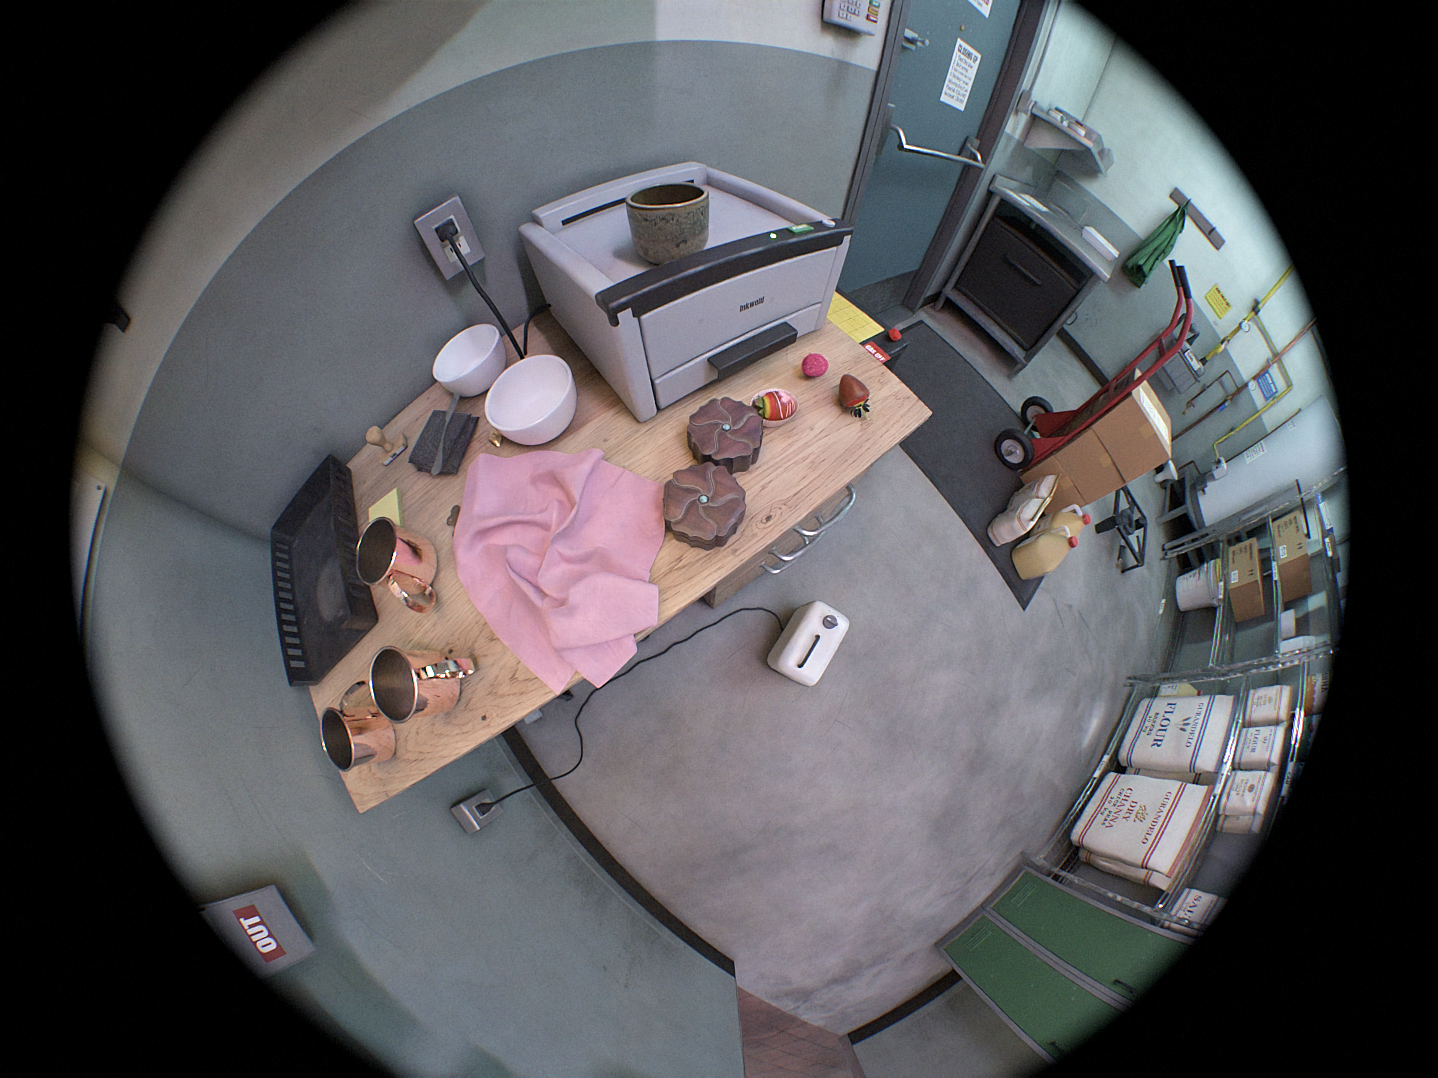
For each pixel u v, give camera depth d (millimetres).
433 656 337
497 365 468
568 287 341
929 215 988
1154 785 379
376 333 357
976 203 916
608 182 381
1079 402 1489
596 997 278
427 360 471
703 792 932
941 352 1502
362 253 242
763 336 442
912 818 865
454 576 405
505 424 447
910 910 708
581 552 393
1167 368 866
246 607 268
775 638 1091
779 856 847
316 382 319
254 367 198
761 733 995
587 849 779
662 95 288
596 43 158
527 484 444
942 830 833
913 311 1588
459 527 399
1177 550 1001
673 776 949
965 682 1020
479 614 391
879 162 649
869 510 1226
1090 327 1405
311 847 146
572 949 387
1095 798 632
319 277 212
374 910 153
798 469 452
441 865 353
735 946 699
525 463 455
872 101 379
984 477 1270
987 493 1246
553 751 963
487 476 428
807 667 854
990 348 1562
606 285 296
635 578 398
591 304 310
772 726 1002
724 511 390
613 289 286
